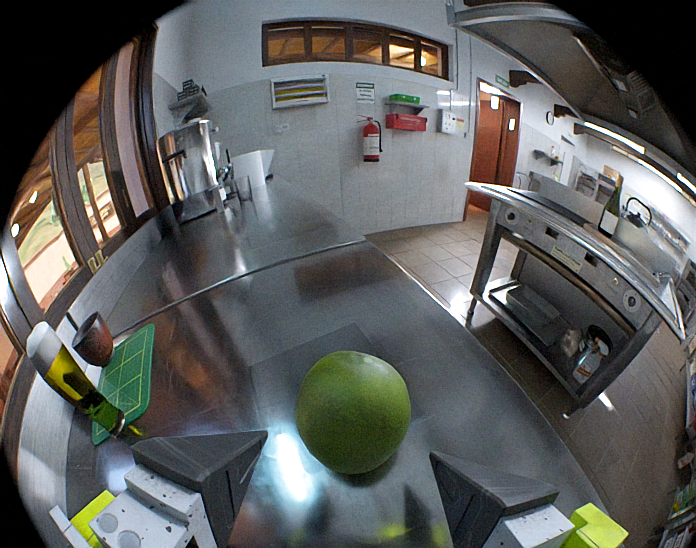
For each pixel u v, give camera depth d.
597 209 0.704
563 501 0.111
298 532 0.117
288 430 0.169
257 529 0.115
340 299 0.276
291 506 0.130
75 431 0.124
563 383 0.962
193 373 0.205
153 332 0.250
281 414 0.179
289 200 0.653
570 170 3.057
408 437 0.165
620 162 1.936
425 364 0.210
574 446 0.879
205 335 0.243
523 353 1.343
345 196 2.152
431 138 1.966
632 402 0.950
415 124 1.670
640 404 0.915
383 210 2.445
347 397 0.108
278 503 0.130
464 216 2.952
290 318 0.256
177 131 0.410
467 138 2.068
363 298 0.277
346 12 0.556
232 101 1.010
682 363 1.018
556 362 1.031
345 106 1.450
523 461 0.141
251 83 0.953
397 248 2.306
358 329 0.242
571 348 1.091
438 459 0.094
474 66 1.253
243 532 0.112
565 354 1.064
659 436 0.671
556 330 1.195
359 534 0.118
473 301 1.522
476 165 3.171
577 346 1.099
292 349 0.225
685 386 0.804
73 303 0.177
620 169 2.057
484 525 0.050
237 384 0.197
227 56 0.618
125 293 0.354
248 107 1.123
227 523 0.051
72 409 0.140
